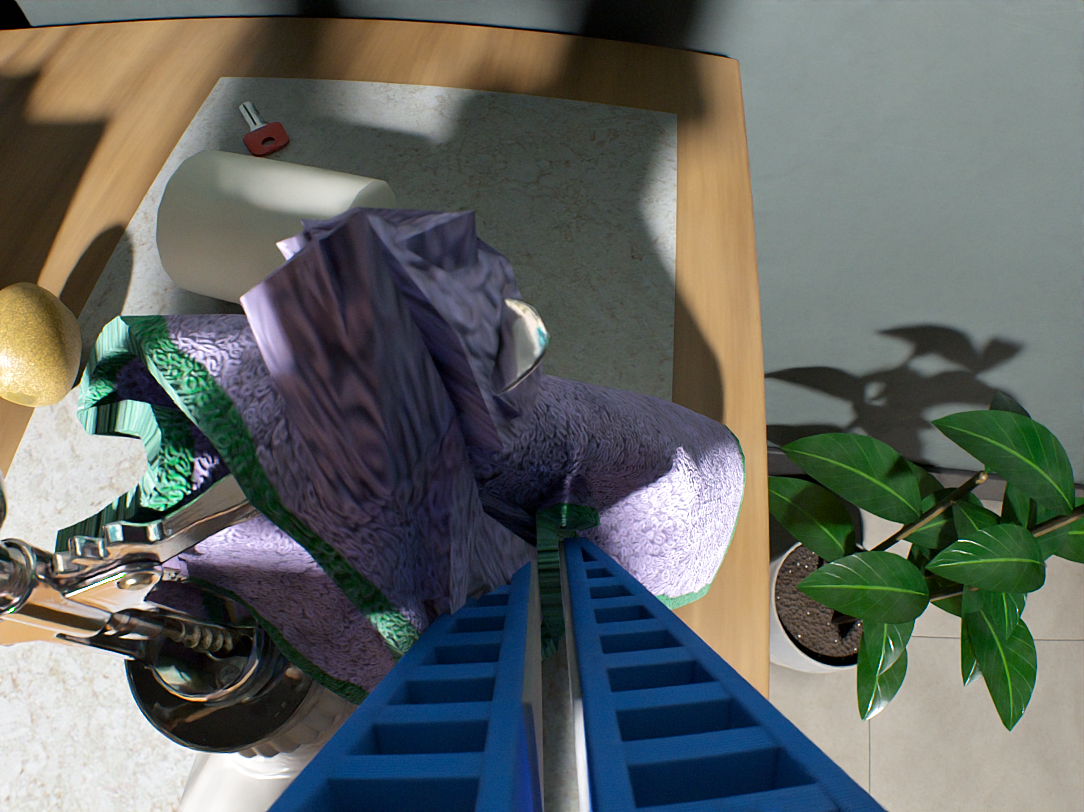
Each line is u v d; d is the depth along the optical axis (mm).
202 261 222
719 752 51
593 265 286
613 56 363
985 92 397
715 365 267
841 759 863
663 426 133
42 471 224
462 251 60
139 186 297
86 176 299
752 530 235
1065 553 484
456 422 62
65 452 229
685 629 77
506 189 304
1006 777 849
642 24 399
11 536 211
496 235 290
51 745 180
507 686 66
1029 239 516
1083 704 902
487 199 300
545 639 114
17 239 278
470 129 323
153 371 70
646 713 60
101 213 288
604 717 58
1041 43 353
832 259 586
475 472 97
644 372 262
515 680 67
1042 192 465
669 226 300
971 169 461
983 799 834
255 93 331
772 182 511
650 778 50
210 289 235
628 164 317
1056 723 888
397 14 408
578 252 289
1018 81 383
